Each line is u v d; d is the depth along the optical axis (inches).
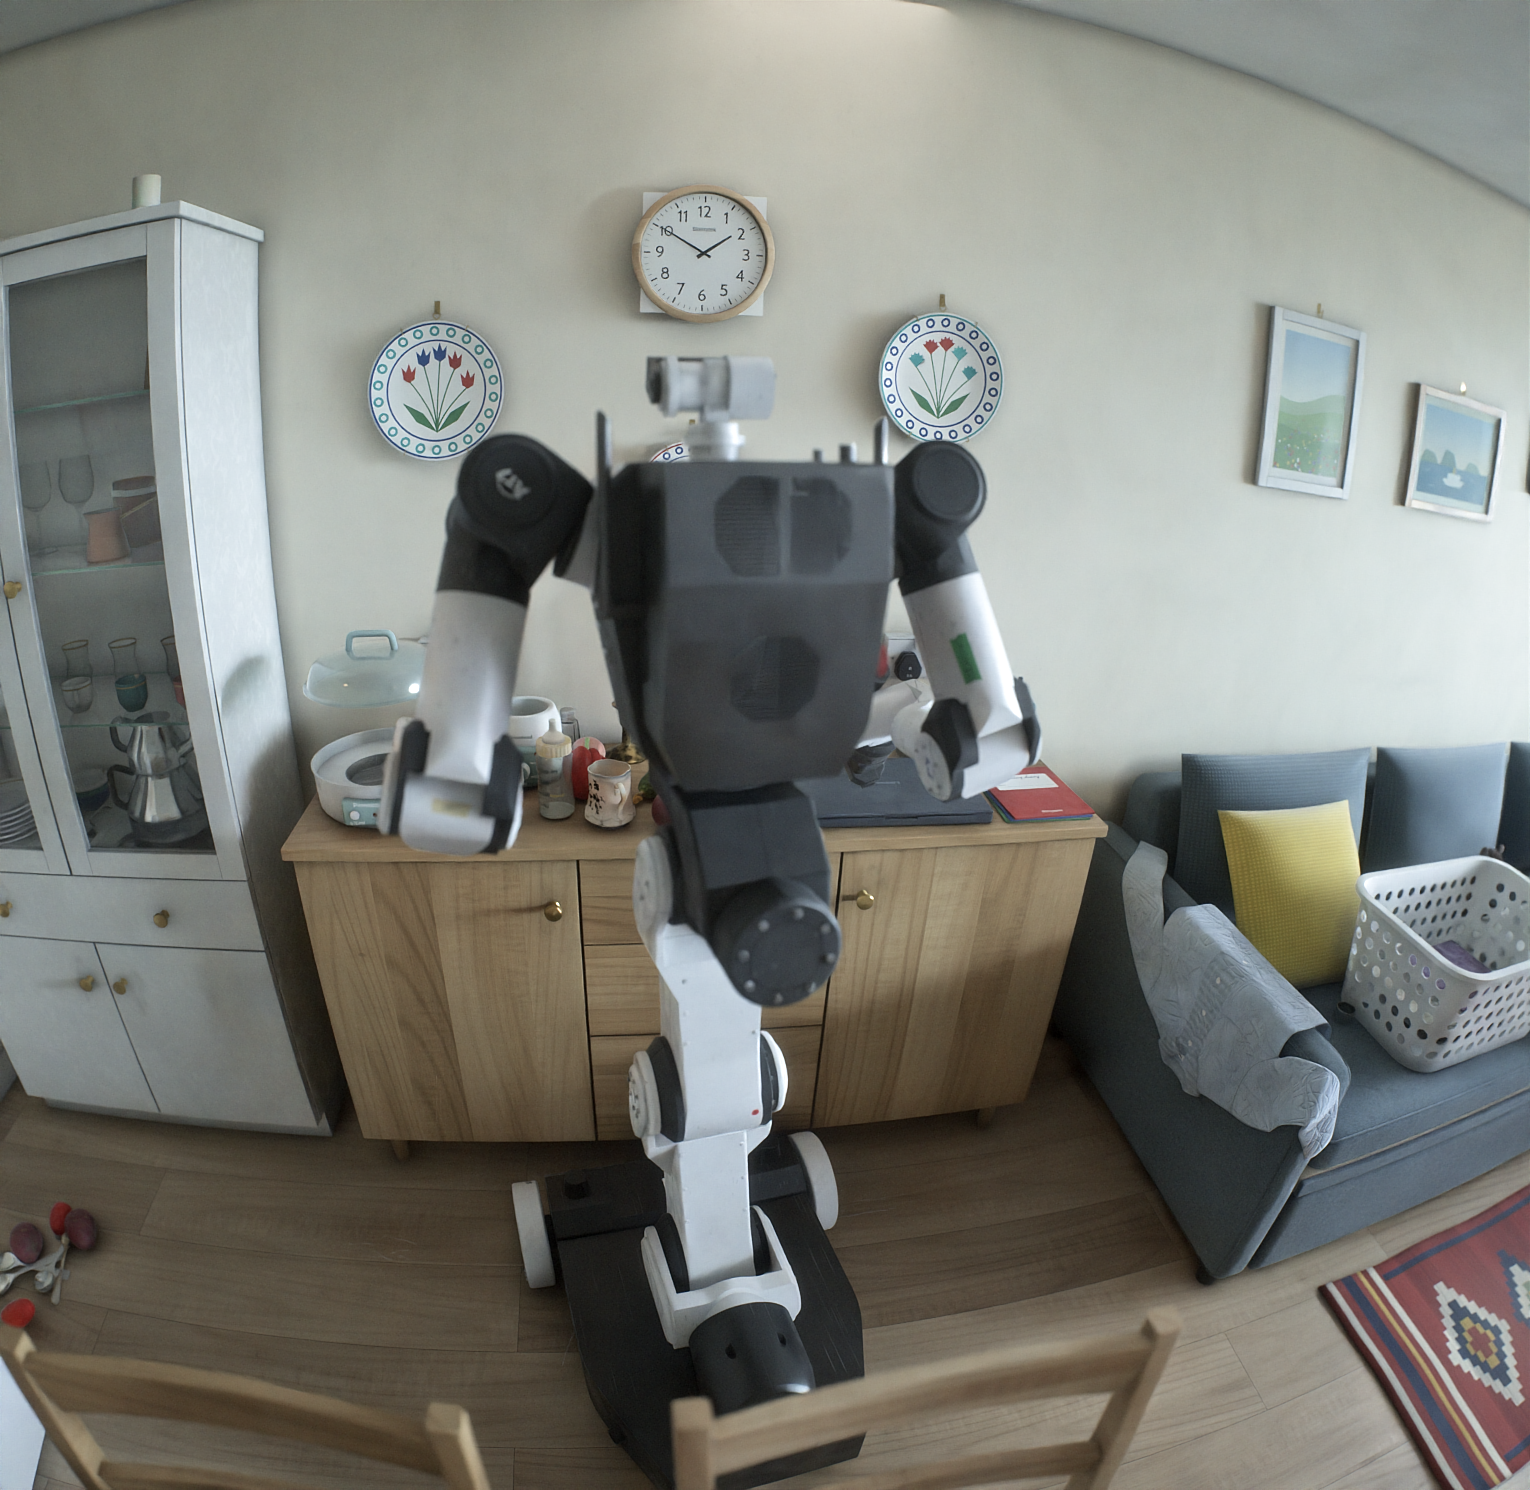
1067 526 67.47
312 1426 18.89
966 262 58.93
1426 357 64.60
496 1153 68.46
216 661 51.63
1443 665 77.71
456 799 31.23
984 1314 54.58
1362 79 47.16
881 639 30.78
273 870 60.79
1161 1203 62.78
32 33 40.18
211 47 45.70
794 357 60.47
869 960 60.63
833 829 57.48
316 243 53.05
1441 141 52.68
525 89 50.92
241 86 47.43
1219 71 53.73
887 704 47.30
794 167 55.20
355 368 56.89
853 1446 41.57
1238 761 68.55
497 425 59.84
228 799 53.56
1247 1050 50.82
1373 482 68.88
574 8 48.90
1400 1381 42.04
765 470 27.53
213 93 47.21
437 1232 60.13
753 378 33.38
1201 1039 56.07
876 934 59.85
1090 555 68.60
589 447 61.26
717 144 54.04
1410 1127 48.79
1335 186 57.93
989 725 35.97
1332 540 70.62
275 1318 50.35
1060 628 70.70
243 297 51.17
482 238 54.71
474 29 48.61
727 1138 45.97
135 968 57.51
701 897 32.24
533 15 48.75
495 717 30.77
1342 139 56.21
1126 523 67.90
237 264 49.35
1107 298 60.77
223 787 53.21
